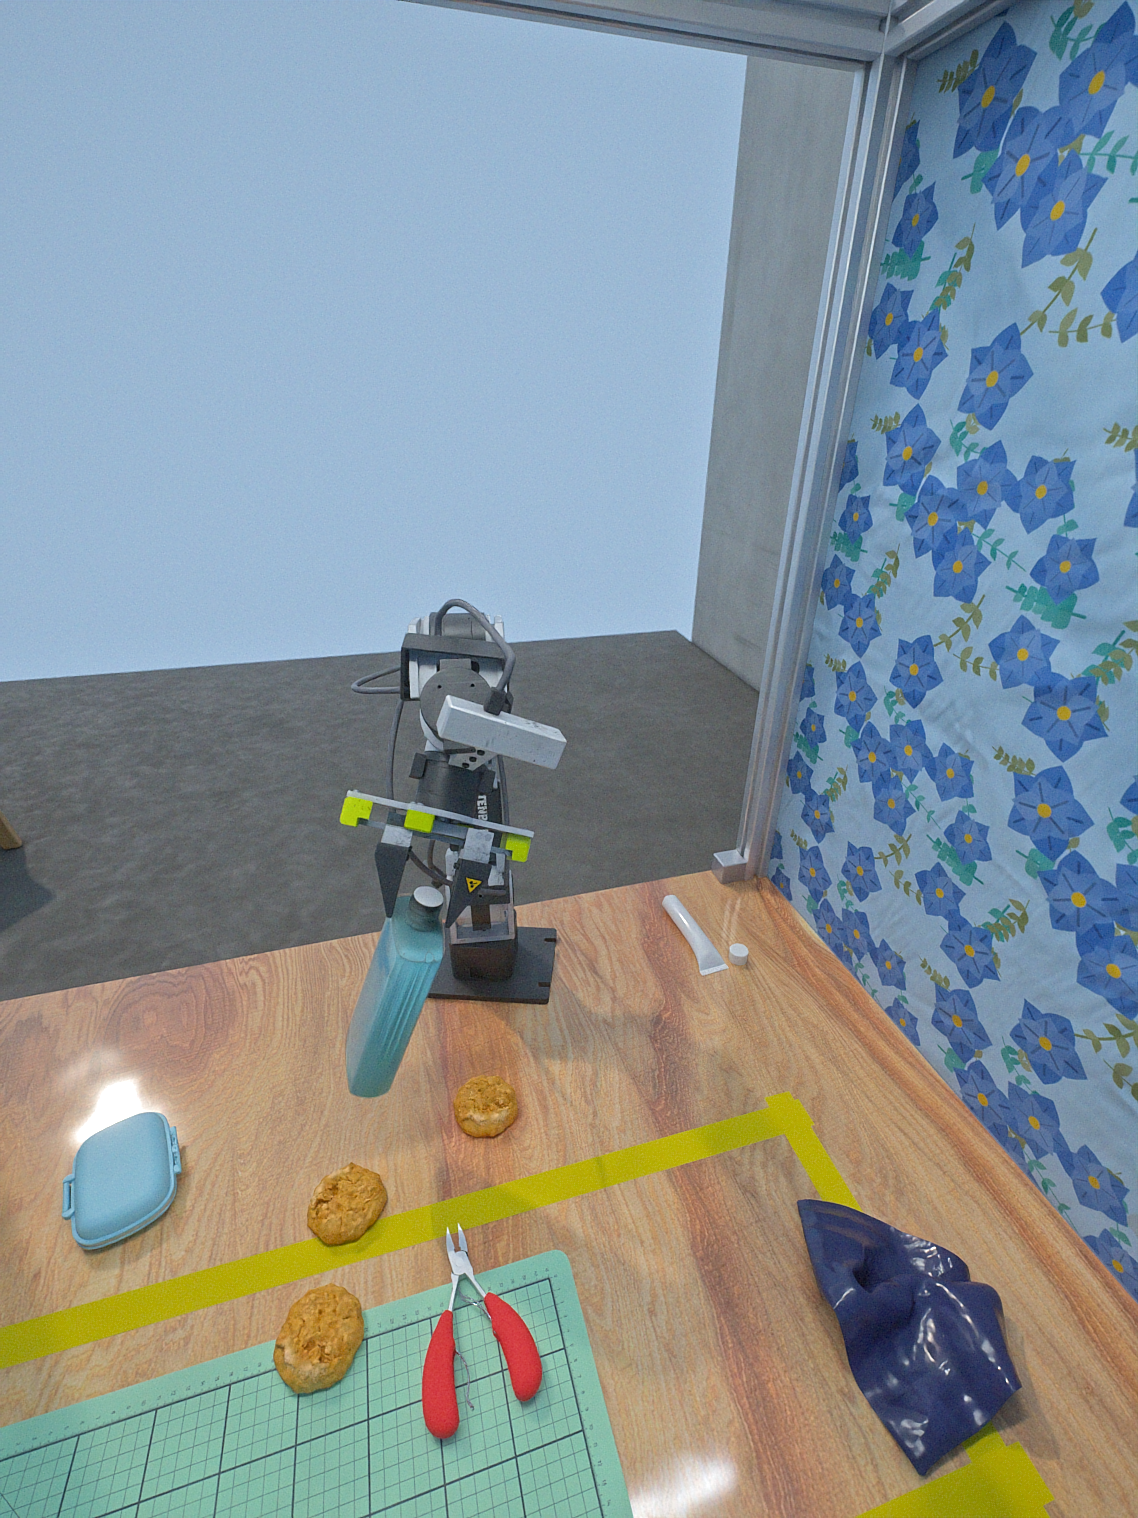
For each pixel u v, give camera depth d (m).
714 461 3.890
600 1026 0.805
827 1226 0.588
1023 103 0.524
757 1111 0.710
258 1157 0.662
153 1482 0.461
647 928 0.955
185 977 0.866
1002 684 0.609
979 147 0.564
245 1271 0.576
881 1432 0.490
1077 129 0.490
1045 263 0.524
